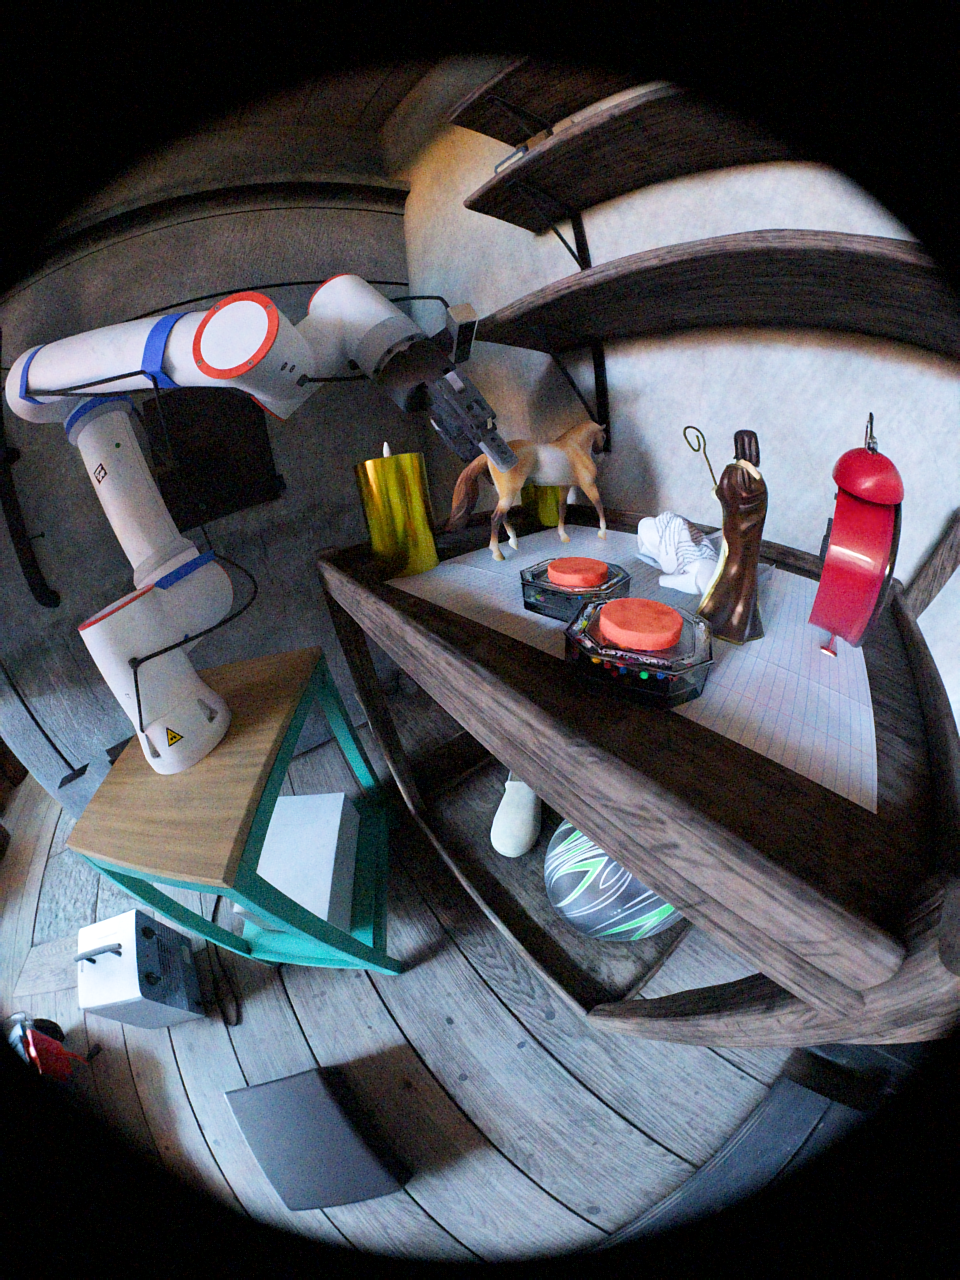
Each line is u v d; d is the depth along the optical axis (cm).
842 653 14.7
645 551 29.6
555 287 23.3
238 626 82.1
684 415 35.8
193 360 14.7
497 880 57.3
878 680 11.8
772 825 8.1
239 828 24.9
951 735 5.1
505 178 16.0
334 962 43.7
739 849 6.2
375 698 53.4
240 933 54.7
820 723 10.9
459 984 48.9
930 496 12.4
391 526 31.3
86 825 21.5
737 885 5.9
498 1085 29.3
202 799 27.5
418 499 31.2
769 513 32.6
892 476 7.0
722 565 16.7
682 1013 11.1
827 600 13.0
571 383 39.8
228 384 18.5
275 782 33.7
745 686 14.2
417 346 24.0
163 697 29.0
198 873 20.1
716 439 33.9
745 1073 17.9
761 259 8.4
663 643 14.5
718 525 39.9
